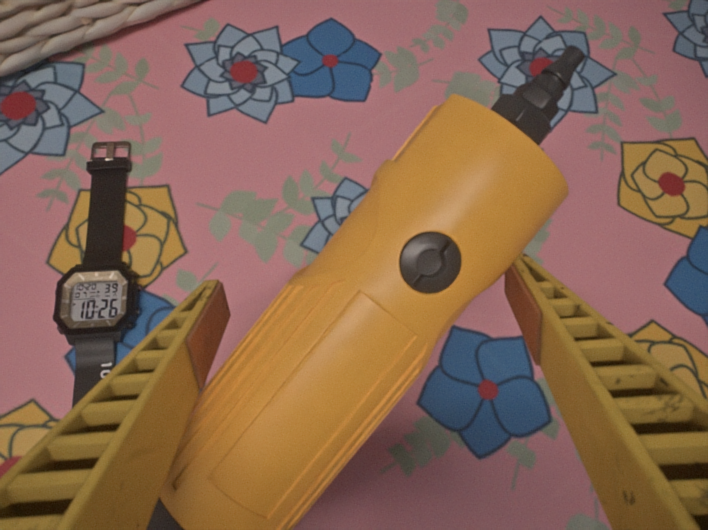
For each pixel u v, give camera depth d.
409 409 0.281
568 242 0.321
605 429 0.086
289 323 0.124
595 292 0.311
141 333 0.285
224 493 0.121
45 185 0.310
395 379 0.123
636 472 0.076
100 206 0.305
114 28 0.333
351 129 0.337
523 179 0.115
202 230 0.307
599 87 0.362
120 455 0.090
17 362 0.276
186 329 0.124
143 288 0.293
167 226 0.307
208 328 0.134
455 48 0.365
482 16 0.376
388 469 0.270
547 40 0.373
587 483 0.275
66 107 0.328
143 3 0.334
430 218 0.116
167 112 0.332
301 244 0.309
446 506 0.267
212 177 0.319
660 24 0.384
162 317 0.289
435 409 0.282
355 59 0.356
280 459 0.121
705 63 0.375
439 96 0.351
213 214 0.311
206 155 0.324
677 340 0.305
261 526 0.124
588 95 0.359
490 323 0.300
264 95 0.342
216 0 0.365
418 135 0.123
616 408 0.085
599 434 0.088
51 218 0.304
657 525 0.071
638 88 0.364
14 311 0.285
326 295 0.121
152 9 0.337
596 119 0.353
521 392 0.288
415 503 0.266
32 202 0.306
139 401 0.101
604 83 0.363
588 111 0.355
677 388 0.088
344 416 0.122
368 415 0.126
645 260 0.320
